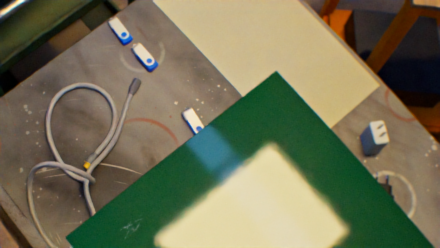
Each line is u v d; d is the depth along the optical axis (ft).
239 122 2.644
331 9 6.095
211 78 3.482
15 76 5.900
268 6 3.598
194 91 3.462
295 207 2.547
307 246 2.505
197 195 2.563
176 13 3.587
